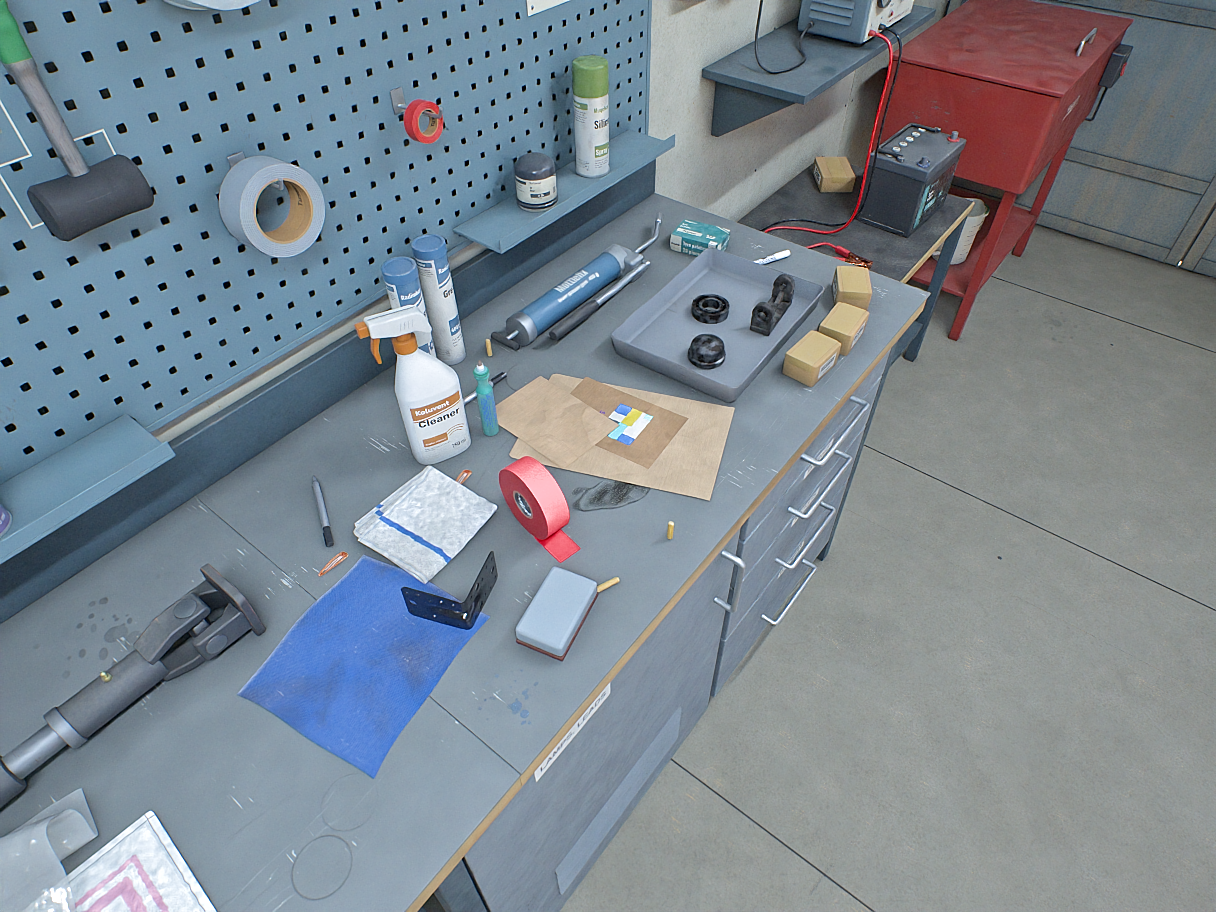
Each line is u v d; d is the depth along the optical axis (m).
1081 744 1.786
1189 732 1.804
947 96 2.359
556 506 1.035
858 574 2.123
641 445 1.226
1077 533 2.216
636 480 1.174
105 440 0.971
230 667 0.964
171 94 0.882
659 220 1.649
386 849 0.814
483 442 1.238
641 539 1.099
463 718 0.915
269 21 0.932
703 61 1.767
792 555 1.754
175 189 0.932
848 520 2.256
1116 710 1.843
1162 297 3.024
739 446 1.227
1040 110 2.225
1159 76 2.843
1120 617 2.021
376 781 0.864
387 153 1.189
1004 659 1.939
